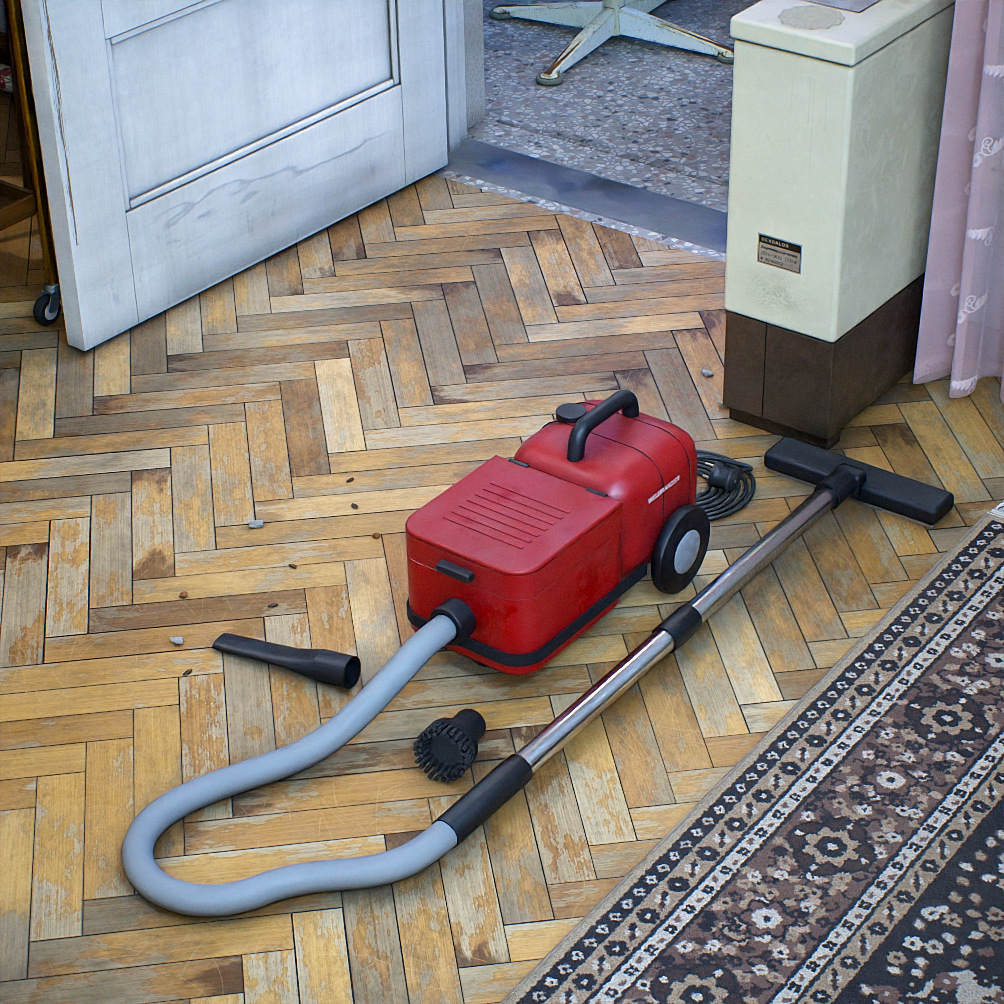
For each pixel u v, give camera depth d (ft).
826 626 9.522
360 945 7.976
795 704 9.039
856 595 9.707
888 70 9.876
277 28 12.001
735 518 10.233
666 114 14.109
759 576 9.842
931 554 9.958
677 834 8.398
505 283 12.227
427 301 12.070
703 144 13.714
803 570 9.874
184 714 9.107
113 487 10.564
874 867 8.225
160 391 11.314
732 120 10.101
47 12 10.684
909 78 10.068
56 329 11.888
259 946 7.983
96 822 8.562
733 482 10.348
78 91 11.000
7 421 11.096
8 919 8.127
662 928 7.981
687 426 10.923
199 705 9.154
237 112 11.971
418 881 8.248
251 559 10.035
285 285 12.261
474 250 12.570
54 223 11.299
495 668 9.106
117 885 8.265
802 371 10.498
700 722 8.995
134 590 9.850
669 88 14.459
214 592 9.825
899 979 7.750
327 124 12.505
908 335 10.964
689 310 11.923
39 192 11.561
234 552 10.084
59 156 11.042
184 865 8.348
